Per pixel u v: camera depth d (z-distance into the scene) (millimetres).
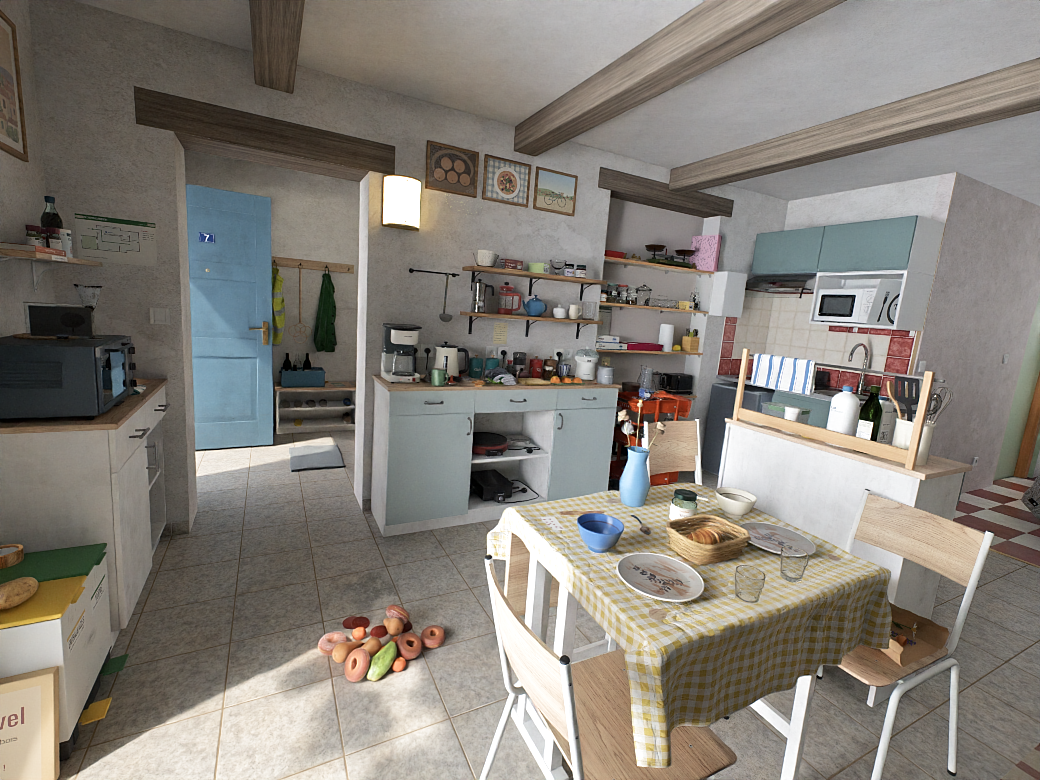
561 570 1255
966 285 3773
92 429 1638
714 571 1232
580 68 2343
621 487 1612
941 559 1571
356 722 1576
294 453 4059
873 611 1310
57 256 1740
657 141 3229
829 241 3784
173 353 2506
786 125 2828
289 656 1836
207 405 3959
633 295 3864
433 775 1420
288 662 1807
